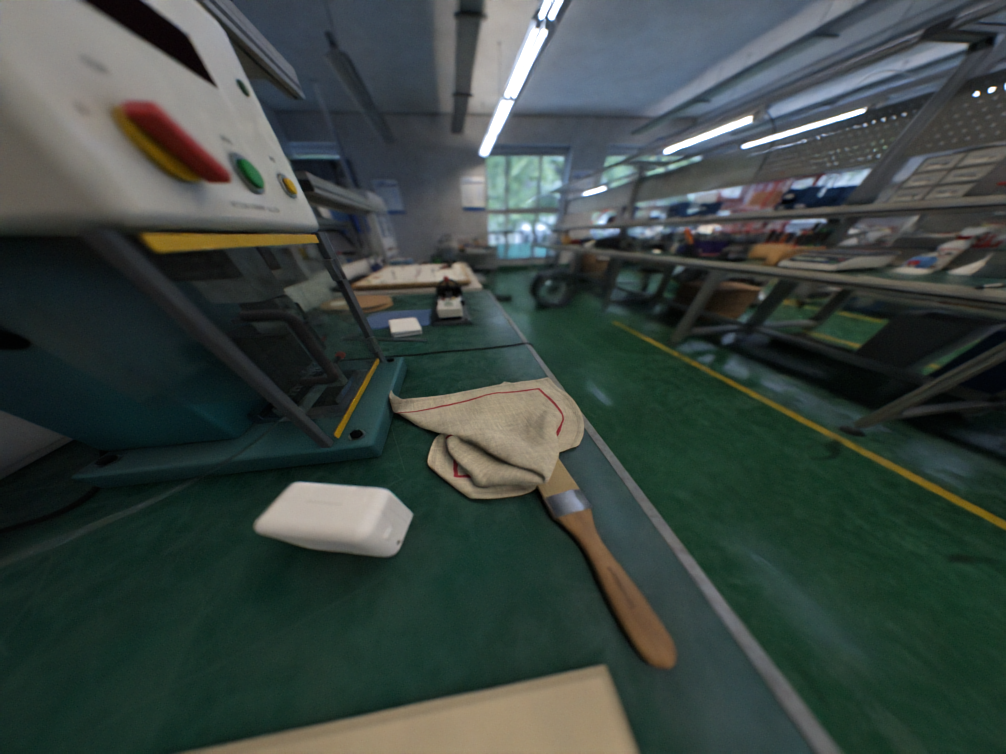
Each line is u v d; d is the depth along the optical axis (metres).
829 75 1.265
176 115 0.143
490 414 0.337
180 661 0.150
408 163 4.770
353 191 3.402
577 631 0.157
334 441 0.269
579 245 3.828
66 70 0.101
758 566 0.723
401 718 0.128
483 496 0.233
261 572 0.189
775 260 1.385
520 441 0.285
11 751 0.125
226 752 0.121
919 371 1.637
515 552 0.197
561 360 1.914
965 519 0.822
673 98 4.088
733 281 4.482
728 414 1.312
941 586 0.673
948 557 0.730
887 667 0.553
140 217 0.120
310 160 4.531
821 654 0.572
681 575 0.181
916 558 0.730
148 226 0.126
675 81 3.616
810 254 1.295
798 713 0.128
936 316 1.560
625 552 0.195
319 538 0.152
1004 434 1.141
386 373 0.400
